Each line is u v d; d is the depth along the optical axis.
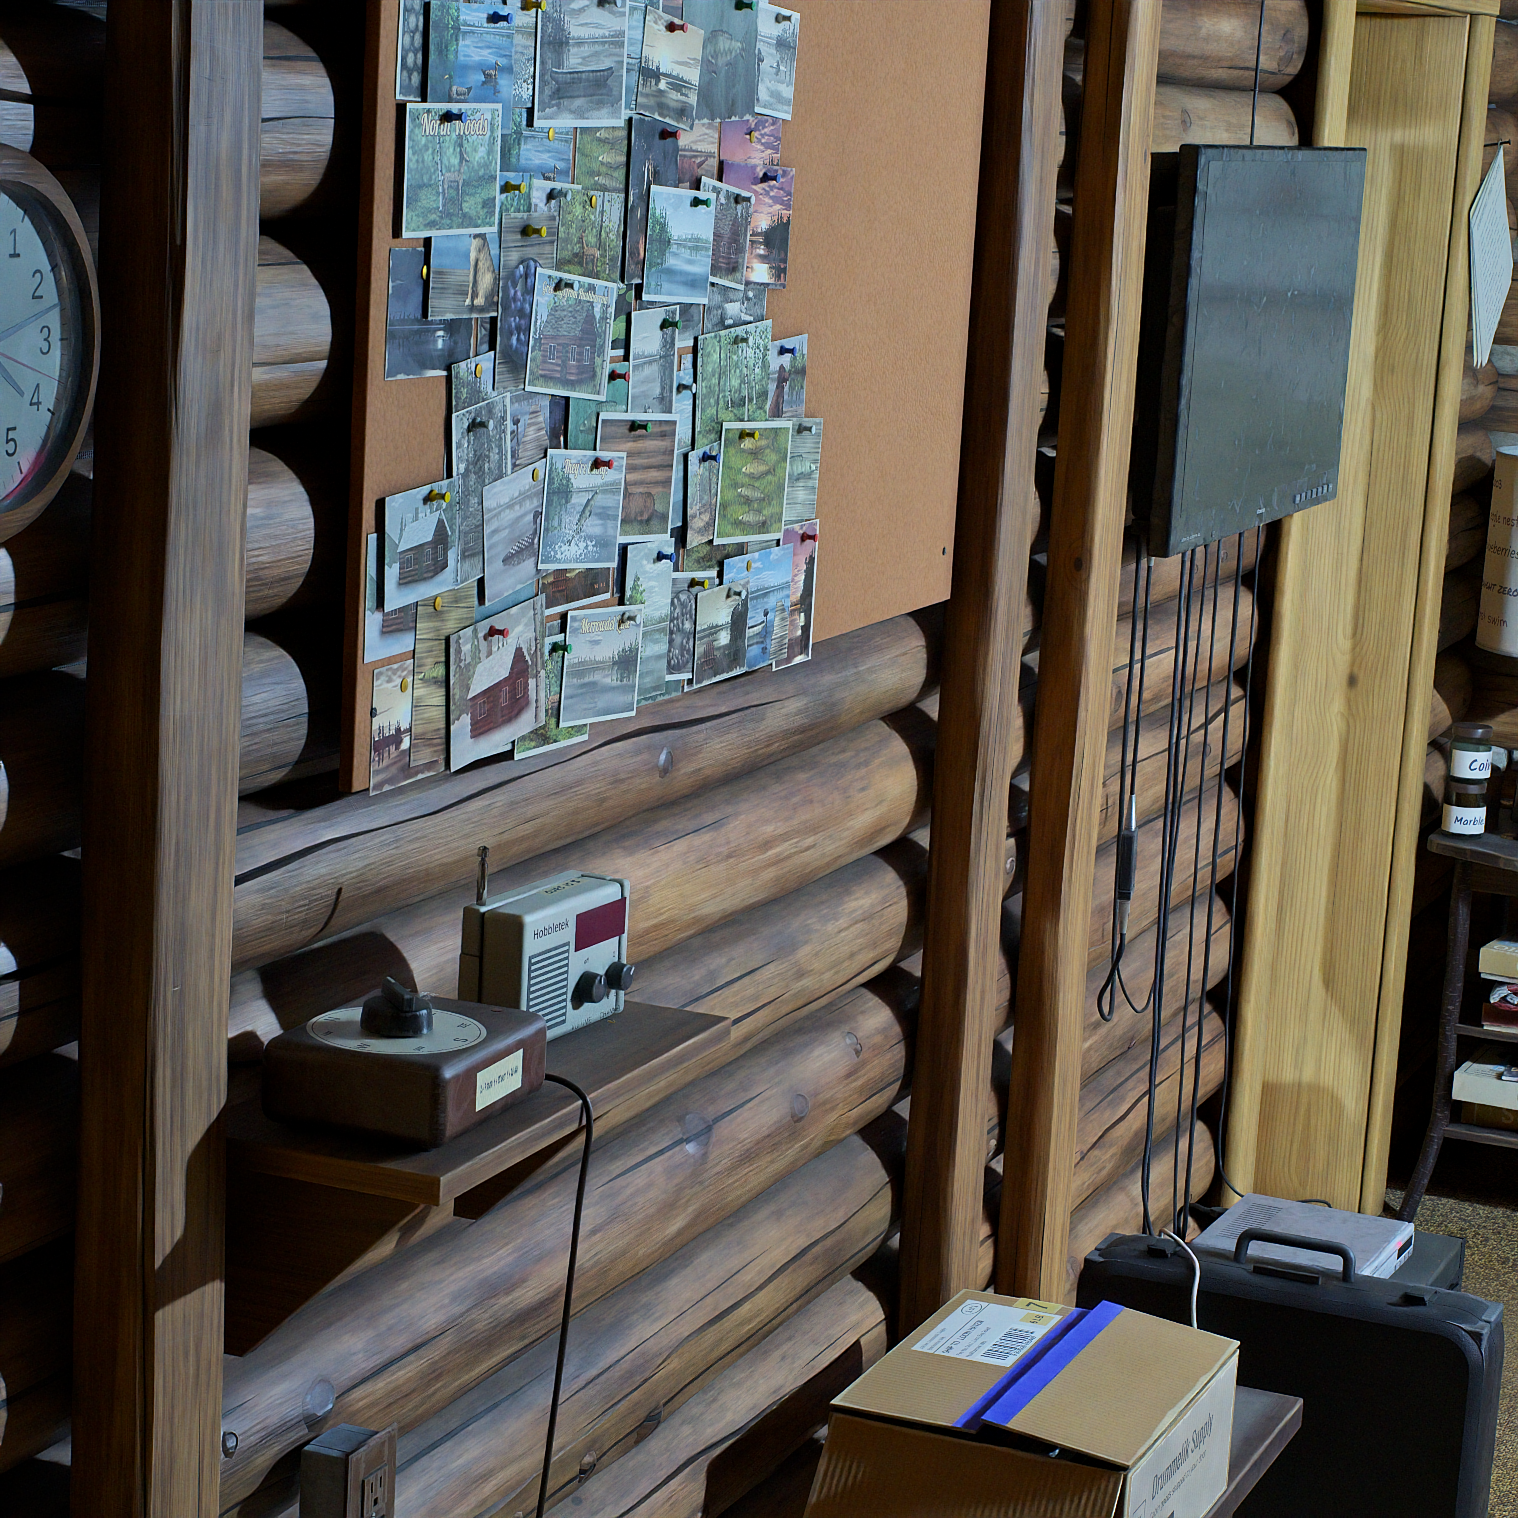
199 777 2.186
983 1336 3.479
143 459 2.115
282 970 2.510
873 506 3.322
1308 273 4.373
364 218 2.384
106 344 2.113
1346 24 4.667
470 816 2.677
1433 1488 4.029
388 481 2.448
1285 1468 4.095
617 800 2.924
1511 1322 5.375
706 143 2.865
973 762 3.592
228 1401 2.482
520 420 2.613
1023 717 3.909
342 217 2.466
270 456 2.396
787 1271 3.432
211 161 2.104
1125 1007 4.427
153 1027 2.178
